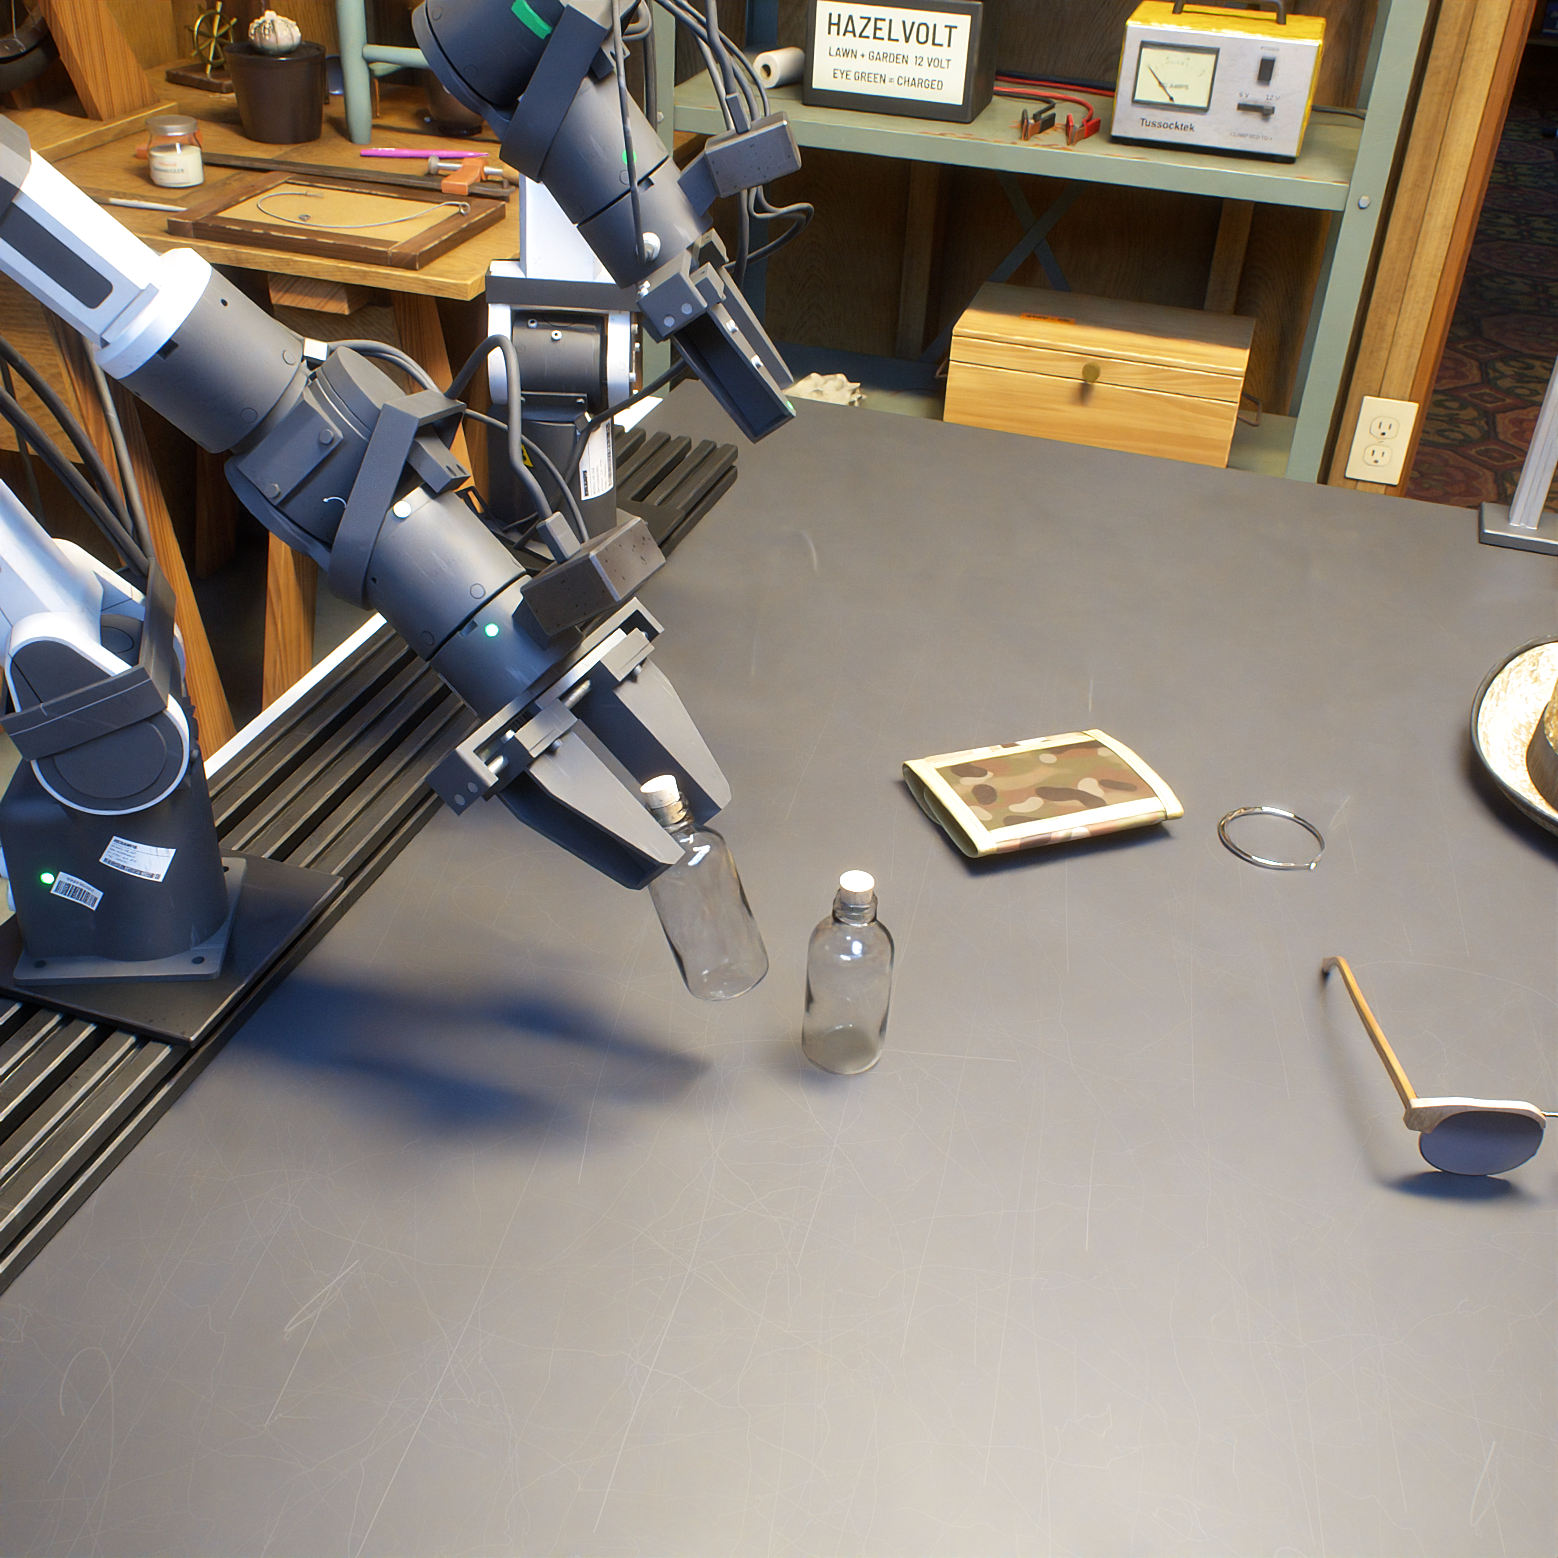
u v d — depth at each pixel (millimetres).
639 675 759
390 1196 728
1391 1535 617
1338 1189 758
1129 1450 641
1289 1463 640
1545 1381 677
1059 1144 773
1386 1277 717
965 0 1826
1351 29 2134
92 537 2513
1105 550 1297
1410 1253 729
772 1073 802
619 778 1005
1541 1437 655
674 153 2154
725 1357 668
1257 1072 819
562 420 1126
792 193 2442
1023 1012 847
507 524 1192
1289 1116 795
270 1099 772
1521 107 6400
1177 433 2005
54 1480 610
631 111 805
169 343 688
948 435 1475
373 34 2387
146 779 724
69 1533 593
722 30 2353
